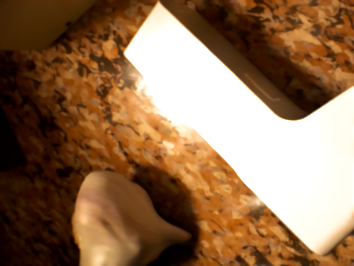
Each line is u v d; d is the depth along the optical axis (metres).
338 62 0.233
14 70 0.322
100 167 0.300
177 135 0.275
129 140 0.289
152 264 0.293
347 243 0.242
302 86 0.242
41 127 0.317
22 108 0.323
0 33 0.256
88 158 0.303
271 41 0.246
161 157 0.281
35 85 0.315
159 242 0.262
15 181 0.334
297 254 0.254
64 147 0.311
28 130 0.323
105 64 0.289
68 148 0.309
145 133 0.283
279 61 0.245
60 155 0.313
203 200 0.273
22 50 0.317
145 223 0.256
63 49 0.302
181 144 0.274
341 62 0.233
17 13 0.247
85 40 0.293
